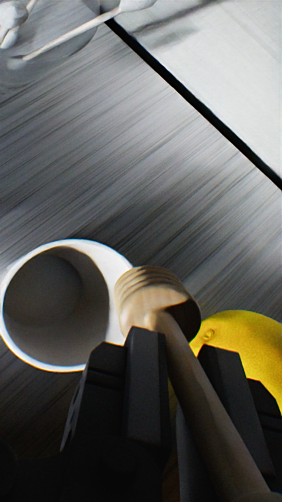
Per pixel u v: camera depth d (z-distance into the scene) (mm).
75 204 295
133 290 144
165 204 312
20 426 248
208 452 77
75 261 273
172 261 301
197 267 304
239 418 92
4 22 174
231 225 320
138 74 338
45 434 250
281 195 339
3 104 302
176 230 308
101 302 257
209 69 323
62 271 277
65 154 303
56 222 288
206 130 339
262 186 337
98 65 331
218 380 102
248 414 94
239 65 301
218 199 324
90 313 259
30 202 287
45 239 282
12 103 304
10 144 295
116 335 231
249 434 89
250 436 88
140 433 83
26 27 324
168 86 342
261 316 261
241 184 333
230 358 111
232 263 312
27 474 75
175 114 336
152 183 314
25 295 267
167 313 135
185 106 340
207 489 86
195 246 308
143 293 139
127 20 345
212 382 102
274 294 313
